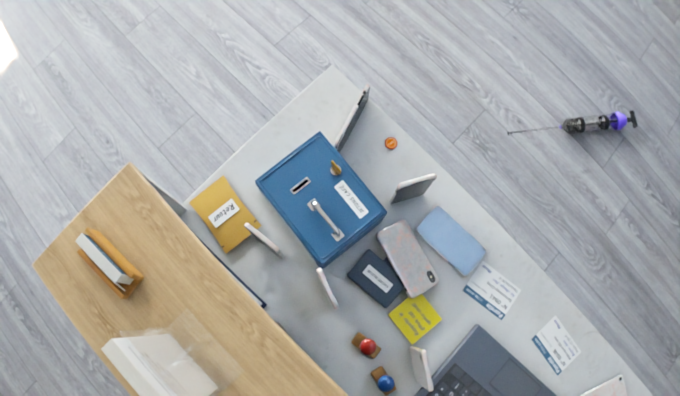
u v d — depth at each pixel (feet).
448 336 3.253
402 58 6.306
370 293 3.267
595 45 6.373
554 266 5.741
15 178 6.030
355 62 6.296
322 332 3.269
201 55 6.342
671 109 6.176
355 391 3.185
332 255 3.117
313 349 3.246
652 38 6.425
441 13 6.450
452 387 3.126
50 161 6.071
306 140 3.273
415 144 3.527
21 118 6.210
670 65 6.331
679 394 5.326
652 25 6.476
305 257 3.372
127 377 1.570
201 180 5.996
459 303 3.297
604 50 6.359
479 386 3.123
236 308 2.308
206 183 3.481
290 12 6.460
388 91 6.210
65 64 6.366
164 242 2.373
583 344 3.216
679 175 5.967
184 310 2.306
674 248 5.754
